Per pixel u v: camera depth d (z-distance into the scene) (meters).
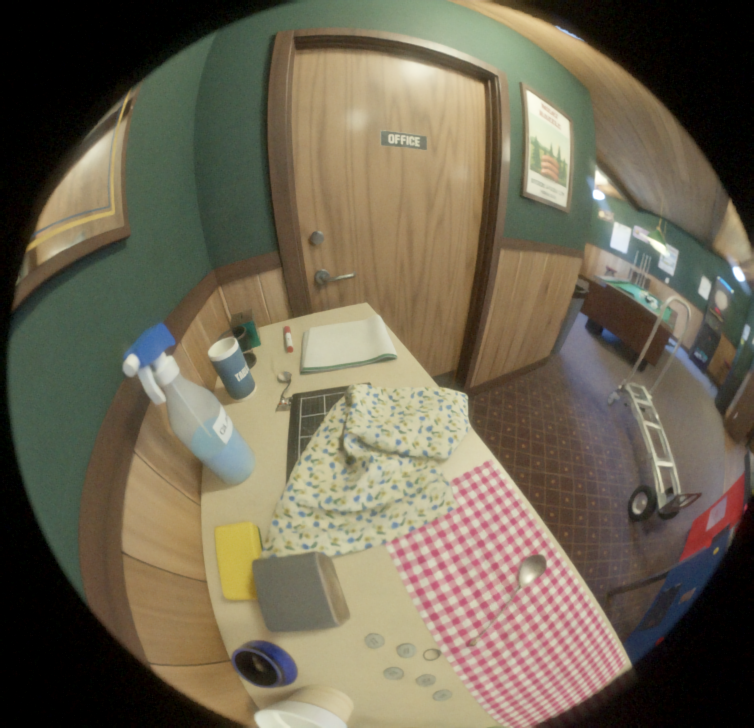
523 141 0.642
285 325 0.732
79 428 0.083
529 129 0.594
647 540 0.594
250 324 0.590
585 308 2.435
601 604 0.439
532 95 0.435
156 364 0.188
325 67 0.302
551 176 0.802
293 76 0.296
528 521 0.272
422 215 0.854
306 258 0.797
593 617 0.109
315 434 0.395
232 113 0.295
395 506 0.301
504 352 1.567
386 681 0.104
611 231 3.540
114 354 0.167
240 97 0.260
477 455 0.373
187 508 0.245
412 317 1.165
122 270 0.175
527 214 0.933
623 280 2.543
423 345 1.311
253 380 0.488
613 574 0.554
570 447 1.310
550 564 0.211
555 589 0.177
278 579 0.157
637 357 1.902
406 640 0.158
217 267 0.611
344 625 0.174
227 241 0.578
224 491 0.308
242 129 0.357
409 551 0.258
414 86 0.445
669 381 1.732
